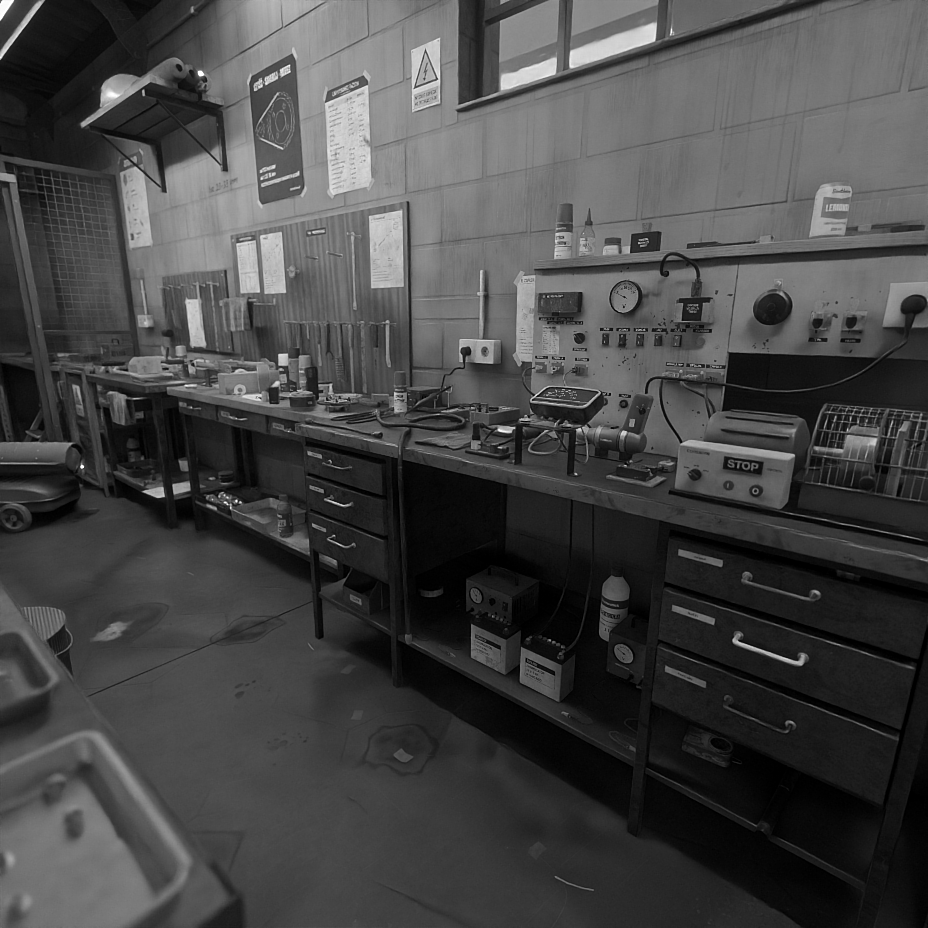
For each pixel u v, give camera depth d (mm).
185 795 1467
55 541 3140
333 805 1439
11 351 5423
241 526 2920
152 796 435
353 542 1882
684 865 1286
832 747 1009
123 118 3147
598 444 1475
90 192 4487
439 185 2152
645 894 1220
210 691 1879
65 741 451
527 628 1899
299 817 1404
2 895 358
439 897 1211
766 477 1047
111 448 3806
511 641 1640
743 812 1190
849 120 1316
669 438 1494
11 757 473
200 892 363
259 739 1665
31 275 3799
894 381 1352
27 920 343
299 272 2818
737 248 1292
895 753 1050
